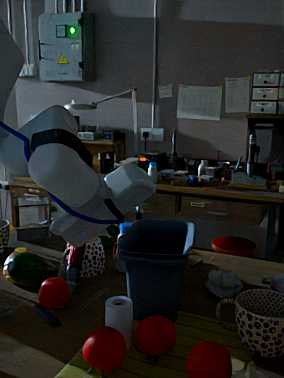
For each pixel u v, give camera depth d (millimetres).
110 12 2970
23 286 880
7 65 677
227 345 676
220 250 2275
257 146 2599
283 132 2516
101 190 693
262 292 707
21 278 830
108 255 1065
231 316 770
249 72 2661
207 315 773
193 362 548
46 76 3121
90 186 674
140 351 641
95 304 807
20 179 3089
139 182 728
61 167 614
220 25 2676
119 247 714
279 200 1998
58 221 743
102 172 2488
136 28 2914
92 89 3156
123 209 777
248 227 2870
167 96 2919
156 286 717
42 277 853
